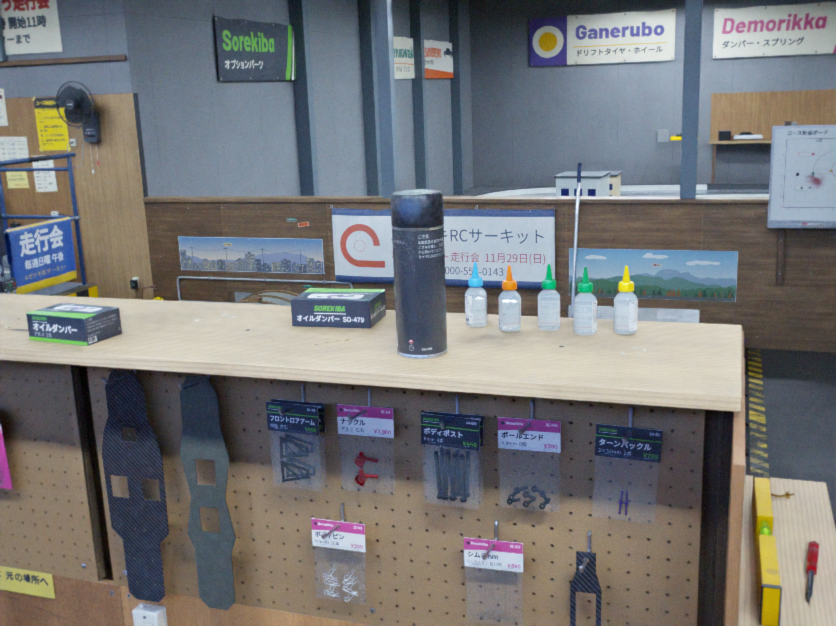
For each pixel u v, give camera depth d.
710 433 1.166
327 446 1.324
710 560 1.205
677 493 1.175
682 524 1.182
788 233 6.031
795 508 1.290
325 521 1.327
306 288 7.248
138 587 1.453
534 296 6.675
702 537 1.201
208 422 1.340
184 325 1.397
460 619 1.321
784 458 4.461
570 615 1.226
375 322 1.358
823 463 4.387
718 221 6.152
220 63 8.490
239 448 1.373
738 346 1.179
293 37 9.828
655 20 15.250
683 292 6.327
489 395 1.225
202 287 7.550
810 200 5.890
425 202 1.134
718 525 1.167
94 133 7.473
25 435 1.501
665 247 6.301
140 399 1.370
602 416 1.183
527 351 1.193
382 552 1.336
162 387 1.391
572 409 1.193
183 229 7.478
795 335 6.165
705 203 6.135
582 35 15.666
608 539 1.220
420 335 1.172
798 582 1.102
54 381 1.455
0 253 5.776
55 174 7.749
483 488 1.260
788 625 1.017
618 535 1.214
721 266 6.207
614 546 1.219
